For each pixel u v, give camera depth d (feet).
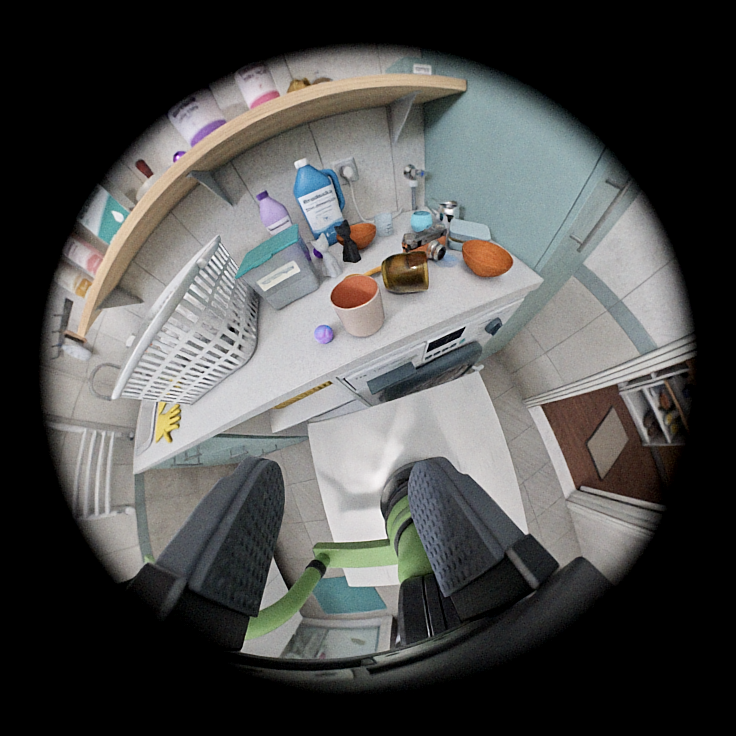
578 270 0.983
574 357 1.481
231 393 1.033
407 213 1.536
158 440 1.107
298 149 0.716
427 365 1.576
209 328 0.879
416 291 0.994
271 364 1.028
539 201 0.505
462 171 0.823
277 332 1.129
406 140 0.817
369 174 1.122
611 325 0.822
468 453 1.010
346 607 1.852
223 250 0.869
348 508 1.032
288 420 2.272
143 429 1.498
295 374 0.952
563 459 2.159
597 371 1.144
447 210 1.067
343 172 0.987
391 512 0.646
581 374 1.416
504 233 0.933
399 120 0.578
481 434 1.034
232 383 1.066
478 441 1.022
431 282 1.001
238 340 0.929
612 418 1.892
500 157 0.487
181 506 1.808
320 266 1.346
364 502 1.032
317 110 0.395
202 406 1.080
